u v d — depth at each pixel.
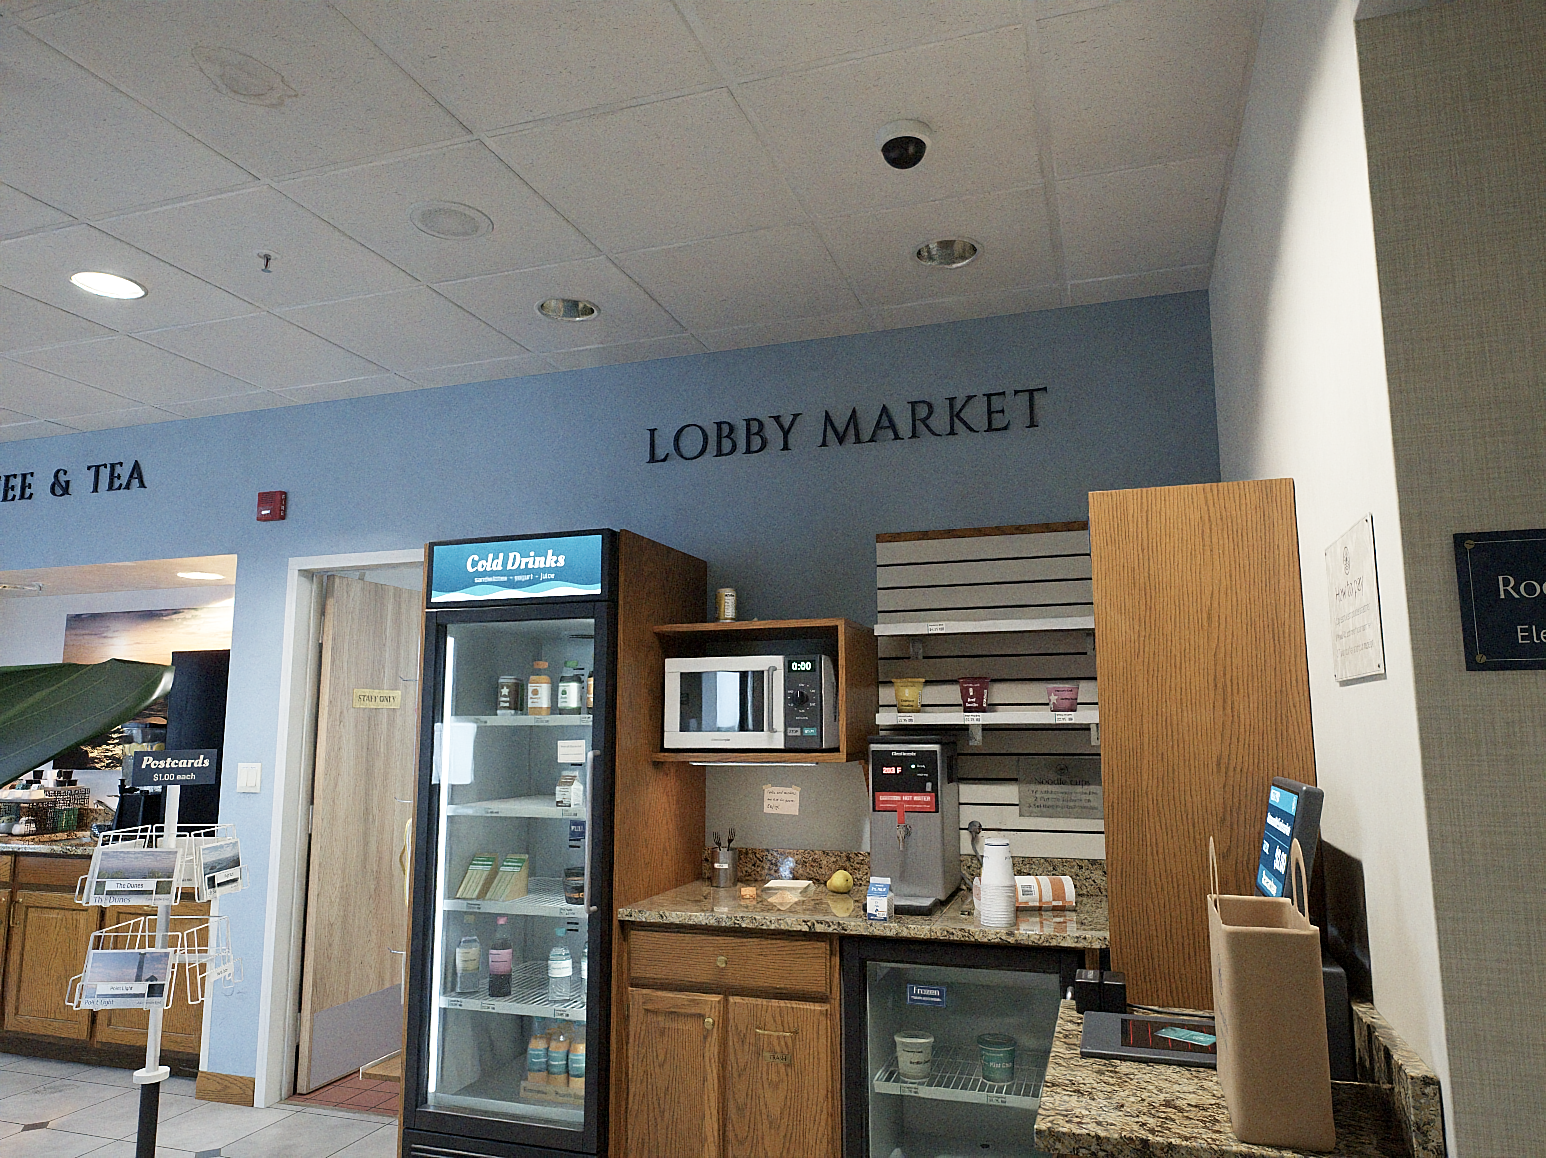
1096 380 3.217
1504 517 1.174
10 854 4.511
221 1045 3.928
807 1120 2.593
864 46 2.011
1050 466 3.227
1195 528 1.904
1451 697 1.167
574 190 2.544
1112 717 1.906
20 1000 4.382
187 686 4.444
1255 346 2.247
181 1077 4.161
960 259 2.960
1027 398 3.278
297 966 4.003
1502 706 1.150
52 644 5.459
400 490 4.008
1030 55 2.048
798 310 3.282
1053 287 3.118
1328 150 1.463
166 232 2.752
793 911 2.758
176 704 4.452
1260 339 2.172
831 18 1.931
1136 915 1.849
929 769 2.872
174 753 2.049
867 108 2.214
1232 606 1.866
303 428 4.204
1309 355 1.669
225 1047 3.921
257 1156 3.387
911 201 2.617
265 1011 3.871
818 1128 2.582
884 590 3.323
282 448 4.225
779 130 2.293
